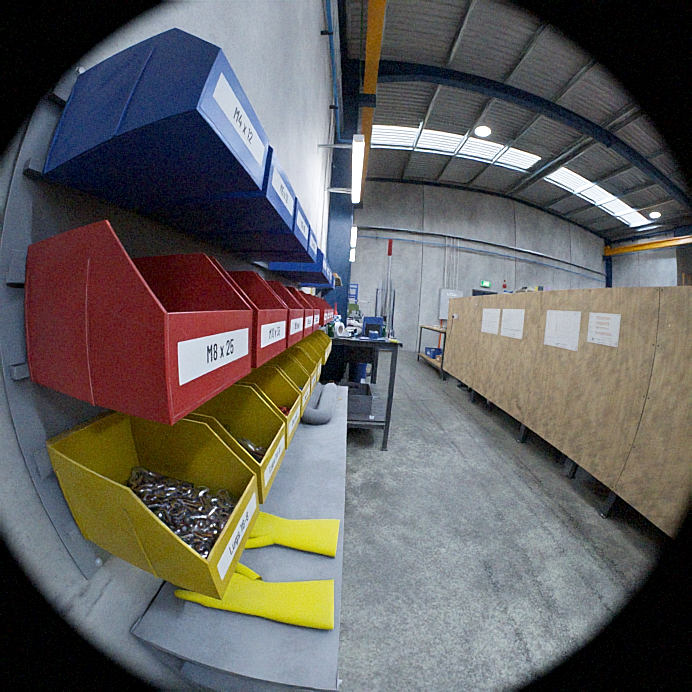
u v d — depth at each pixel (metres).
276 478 0.727
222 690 0.214
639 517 0.777
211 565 0.157
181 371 0.143
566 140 3.436
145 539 0.153
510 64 2.111
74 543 0.158
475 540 1.058
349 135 2.902
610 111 2.011
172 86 0.102
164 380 0.129
